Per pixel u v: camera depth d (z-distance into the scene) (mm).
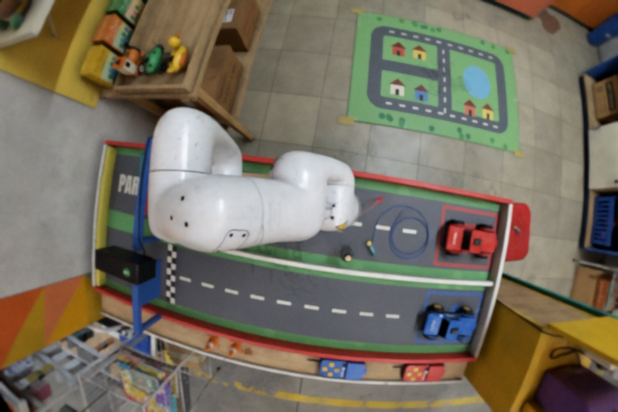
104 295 699
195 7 614
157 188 216
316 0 1360
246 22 965
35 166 433
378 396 1297
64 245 557
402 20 1352
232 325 698
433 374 661
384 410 1294
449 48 1347
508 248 885
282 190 252
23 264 405
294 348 659
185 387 1295
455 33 1351
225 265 703
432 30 1351
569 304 619
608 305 1039
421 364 673
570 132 1340
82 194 624
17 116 353
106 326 804
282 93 1343
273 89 1344
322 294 701
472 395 1294
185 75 577
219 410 1292
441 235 705
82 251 635
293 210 255
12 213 373
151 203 218
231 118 979
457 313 675
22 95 353
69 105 510
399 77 1341
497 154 1335
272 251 704
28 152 405
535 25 1363
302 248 705
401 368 695
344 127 1338
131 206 707
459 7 1362
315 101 1342
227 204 184
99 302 708
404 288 701
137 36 596
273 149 1335
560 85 1350
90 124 611
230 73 965
